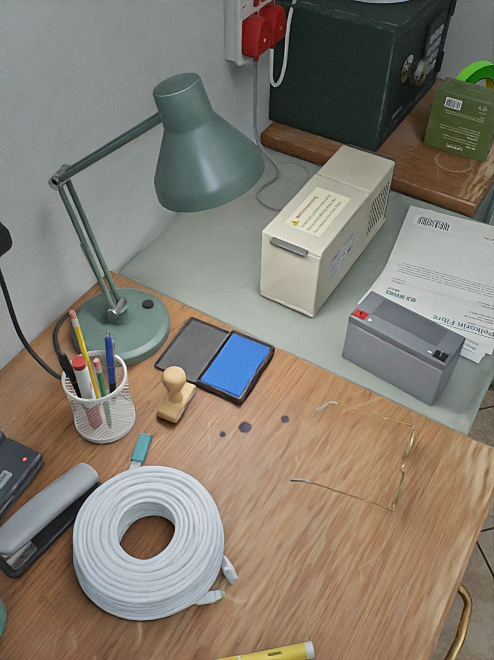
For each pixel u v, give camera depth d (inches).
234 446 34.62
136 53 38.07
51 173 35.95
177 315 40.90
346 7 48.01
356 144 52.99
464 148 52.11
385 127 52.62
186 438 34.94
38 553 30.41
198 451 34.41
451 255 45.52
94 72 35.71
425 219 47.97
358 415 35.96
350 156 44.14
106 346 32.83
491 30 56.64
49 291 39.89
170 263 45.24
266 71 52.54
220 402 36.50
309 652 27.32
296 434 35.13
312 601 29.30
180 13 40.11
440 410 37.15
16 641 28.13
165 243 46.63
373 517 31.98
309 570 30.23
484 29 56.89
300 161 53.45
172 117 26.48
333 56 49.12
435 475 33.52
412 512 32.16
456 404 37.43
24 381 37.42
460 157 52.54
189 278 44.25
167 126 26.98
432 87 60.01
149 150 43.02
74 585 29.73
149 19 37.87
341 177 42.54
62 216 38.16
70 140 36.21
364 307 37.39
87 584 28.19
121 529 30.40
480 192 49.44
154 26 38.49
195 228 47.75
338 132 53.17
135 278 44.23
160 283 43.92
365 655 27.81
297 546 30.99
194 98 26.15
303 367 38.18
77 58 34.21
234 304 42.64
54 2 31.46
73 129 36.06
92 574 27.92
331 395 36.85
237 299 42.95
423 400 37.33
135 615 27.72
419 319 36.74
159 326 39.05
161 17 38.72
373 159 43.91
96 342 38.15
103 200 40.91
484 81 59.73
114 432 35.03
